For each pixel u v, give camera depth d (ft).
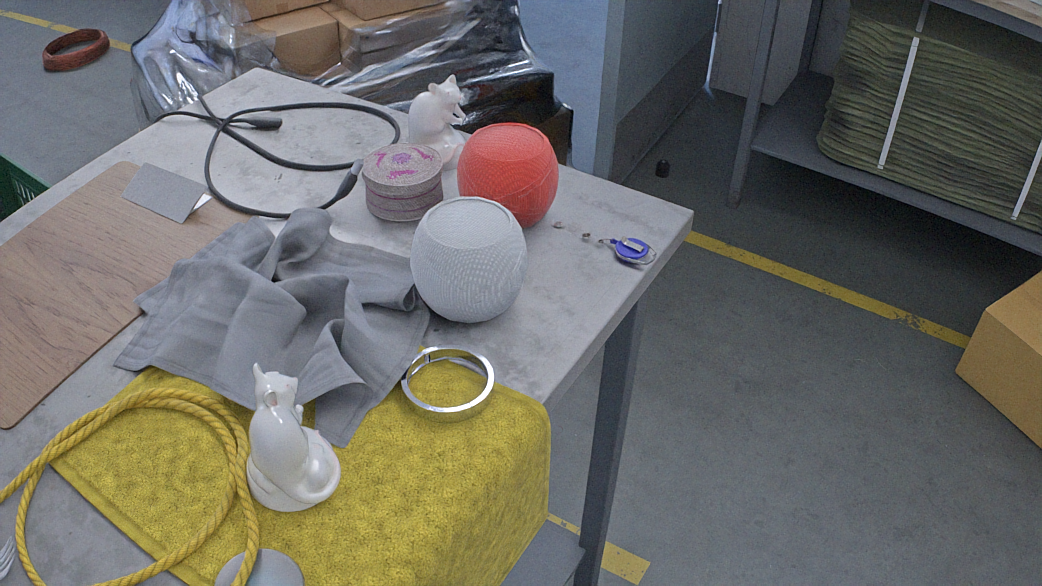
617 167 6.835
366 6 5.706
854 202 7.150
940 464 4.854
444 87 2.578
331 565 1.533
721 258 6.415
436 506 1.655
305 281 2.002
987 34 5.668
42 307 2.059
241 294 1.974
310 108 2.978
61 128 7.793
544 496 2.077
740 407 5.211
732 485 4.728
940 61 5.482
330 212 2.464
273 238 2.263
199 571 1.492
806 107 7.177
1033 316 5.043
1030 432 4.982
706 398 5.263
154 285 2.155
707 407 5.203
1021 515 4.515
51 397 1.822
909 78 5.698
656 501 4.629
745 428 5.074
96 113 8.033
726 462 4.861
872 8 5.775
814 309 5.985
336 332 1.942
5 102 8.359
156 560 1.509
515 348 2.046
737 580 4.228
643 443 4.960
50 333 1.982
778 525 4.509
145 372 1.897
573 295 2.210
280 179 2.598
